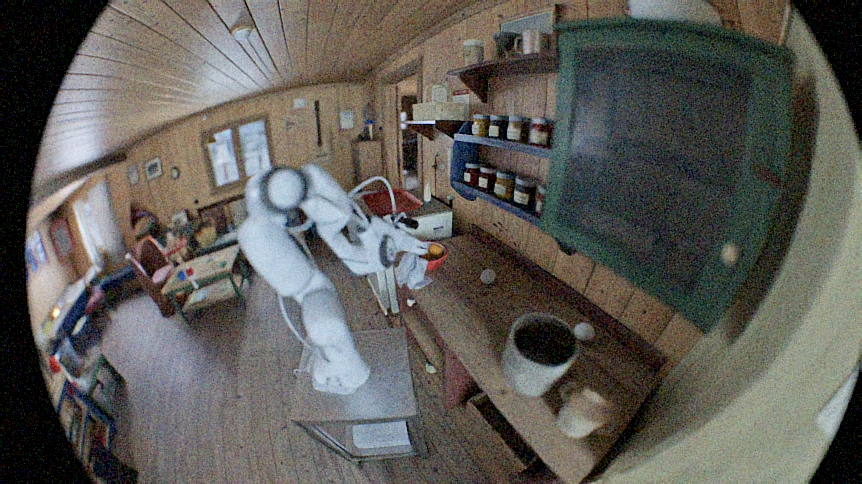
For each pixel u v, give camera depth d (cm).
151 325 132.1
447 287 103.0
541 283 105.1
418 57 140.1
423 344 125.9
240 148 240.0
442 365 114.6
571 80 38.2
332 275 248.2
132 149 111.9
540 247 103.1
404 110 654.0
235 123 217.6
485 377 66.2
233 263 176.0
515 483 83.4
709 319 25.5
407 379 76.2
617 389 57.5
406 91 332.9
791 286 8.8
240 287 197.3
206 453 65.8
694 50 15.0
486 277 101.4
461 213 153.5
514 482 84.0
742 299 26.0
